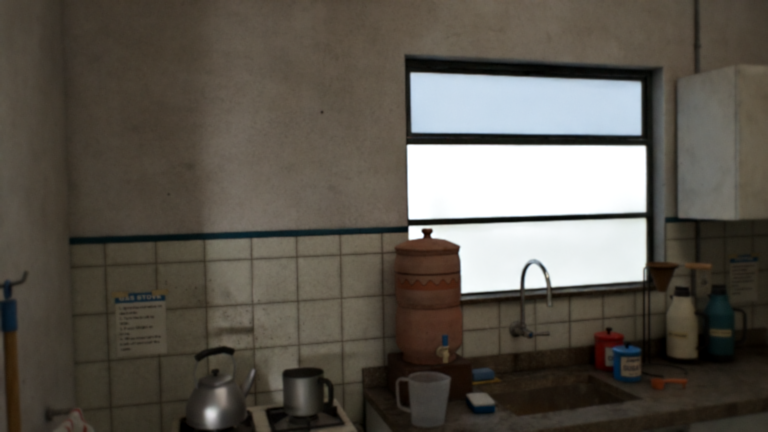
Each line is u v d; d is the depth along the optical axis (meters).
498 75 2.429
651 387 2.159
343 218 2.194
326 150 2.171
